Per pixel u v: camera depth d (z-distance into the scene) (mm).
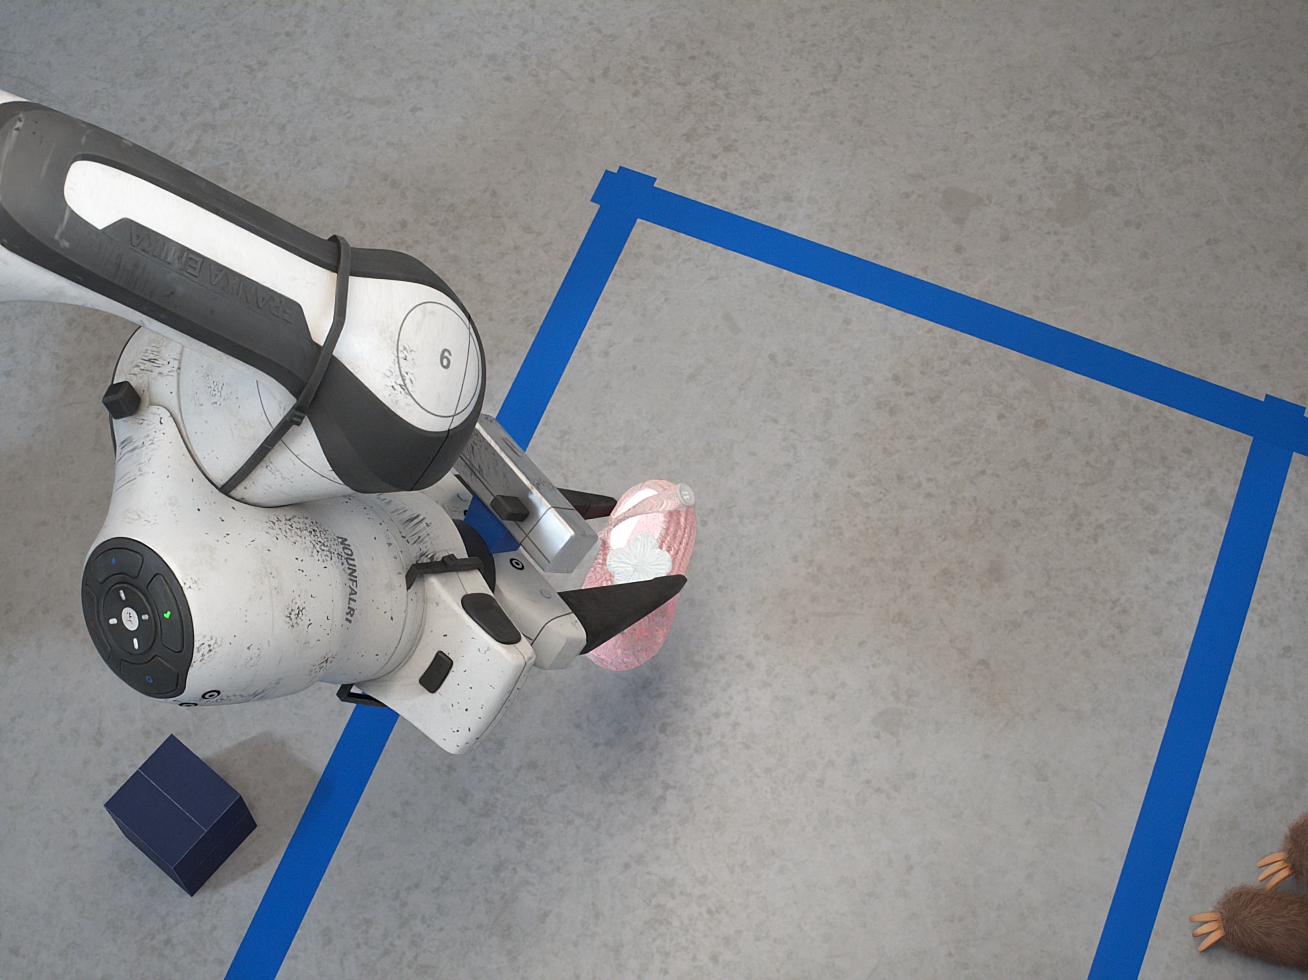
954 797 1334
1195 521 1414
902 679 1368
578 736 1353
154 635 943
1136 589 1393
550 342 1475
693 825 1328
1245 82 1567
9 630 1386
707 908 1305
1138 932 1296
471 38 1587
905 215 1518
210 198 878
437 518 1064
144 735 1354
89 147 843
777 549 1407
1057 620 1385
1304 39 1584
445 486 1151
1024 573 1399
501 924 1301
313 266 910
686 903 1306
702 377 1463
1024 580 1397
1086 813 1329
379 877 1314
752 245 1507
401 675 1053
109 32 1594
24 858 1319
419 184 1532
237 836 1311
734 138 1547
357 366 914
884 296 1489
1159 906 1302
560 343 1475
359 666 1030
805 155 1540
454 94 1565
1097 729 1352
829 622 1385
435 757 1348
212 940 1297
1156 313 1482
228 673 954
